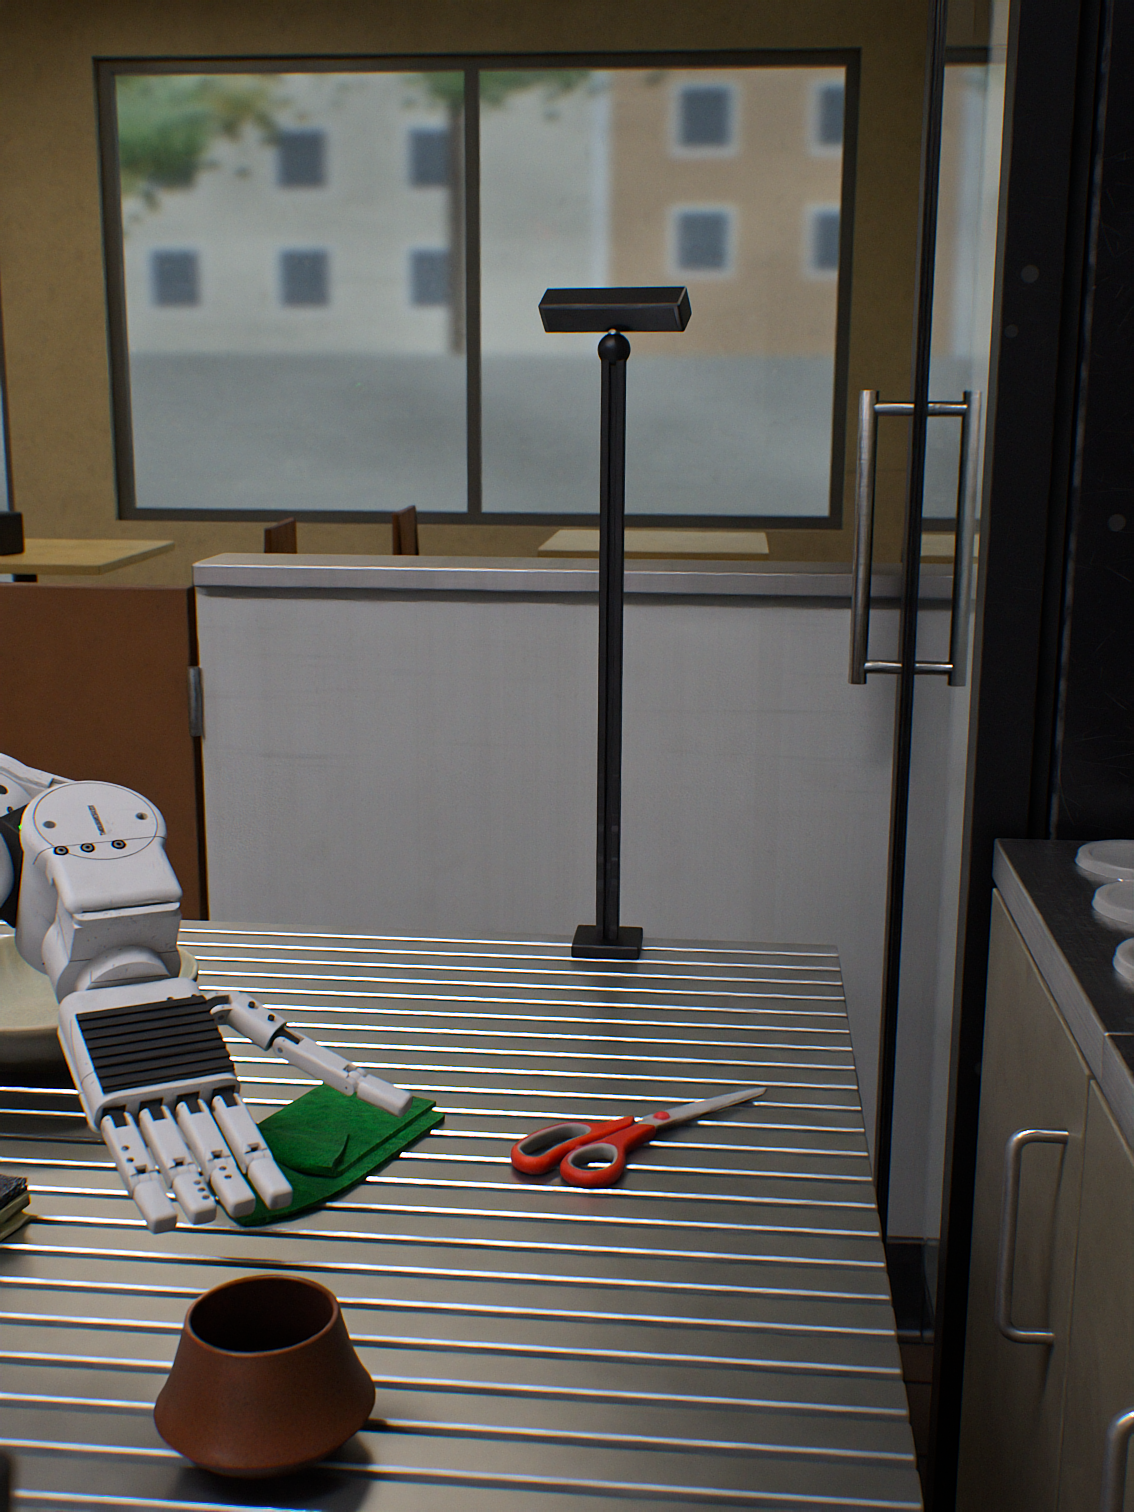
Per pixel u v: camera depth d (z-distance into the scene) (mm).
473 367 6508
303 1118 1175
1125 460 1358
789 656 2163
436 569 2163
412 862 2269
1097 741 1407
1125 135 1307
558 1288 974
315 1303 849
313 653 2221
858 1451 827
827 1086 1255
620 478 1451
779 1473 810
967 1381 1475
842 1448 830
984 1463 1373
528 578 2154
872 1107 2280
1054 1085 1129
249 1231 1041
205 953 1533
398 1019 1378
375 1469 814
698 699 2186
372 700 2227
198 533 6694
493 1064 1289
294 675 2230
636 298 1411
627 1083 1256
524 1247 1024
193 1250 1014
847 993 2250
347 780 2253
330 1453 800
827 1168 1123
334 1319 812
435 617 2196
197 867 2299
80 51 6350
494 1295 966
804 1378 887
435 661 2208
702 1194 1086
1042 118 1310
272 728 2248
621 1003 1416
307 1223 1047
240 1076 1265
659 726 2198
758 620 2157
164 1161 880
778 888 2229
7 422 6724
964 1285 1520
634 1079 1269
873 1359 905
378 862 2273
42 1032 1214
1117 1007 1027
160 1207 845
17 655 2260
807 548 6483
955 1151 1494
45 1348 911
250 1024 982
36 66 6377
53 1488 797
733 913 2242
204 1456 781
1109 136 1308
